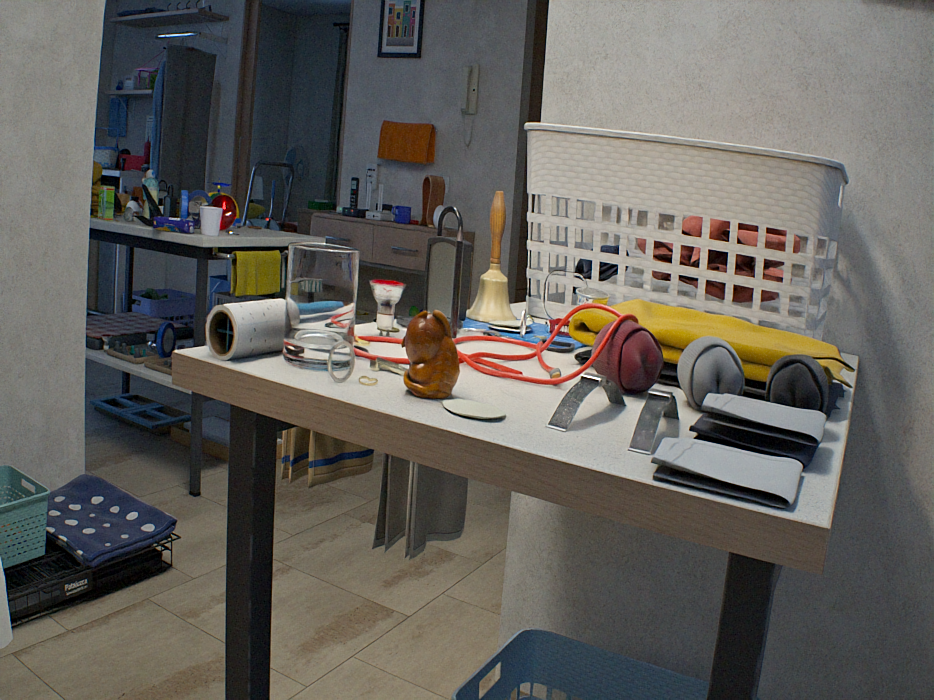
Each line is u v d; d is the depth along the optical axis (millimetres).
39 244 2500
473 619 2439
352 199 4733
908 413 1477
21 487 2202
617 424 788
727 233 1345
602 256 1385
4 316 2405
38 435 2571
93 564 2134
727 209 1272
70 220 2603
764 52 1579
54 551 2259
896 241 1473
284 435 1163
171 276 5906
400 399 785
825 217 1211
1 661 1794
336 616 2352
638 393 931
